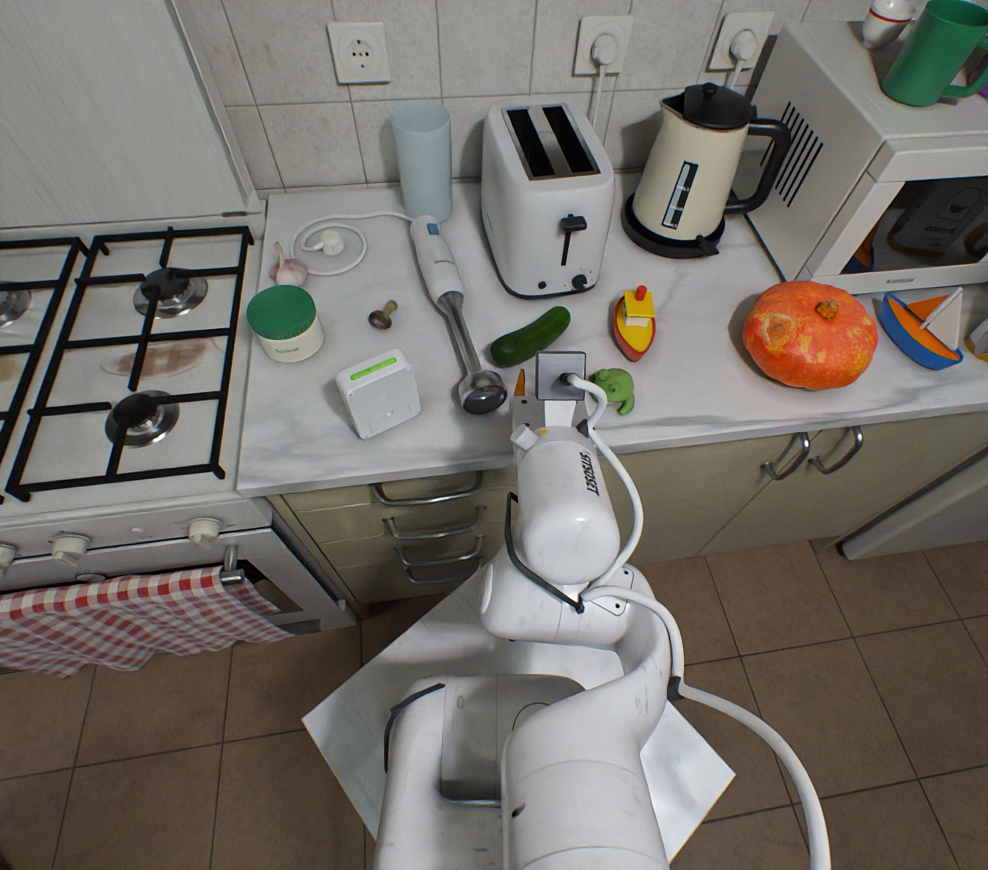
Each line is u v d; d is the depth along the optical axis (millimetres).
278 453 728
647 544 1301
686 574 1583
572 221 751
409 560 1053
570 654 756
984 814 1305
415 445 742
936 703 1429
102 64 764
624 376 768
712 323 883
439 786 416
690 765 693
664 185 884
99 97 795
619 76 940
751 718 309
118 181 895
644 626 413
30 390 823
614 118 1002
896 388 828
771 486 1100
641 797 288
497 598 433
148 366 855
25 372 796
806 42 827
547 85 935
